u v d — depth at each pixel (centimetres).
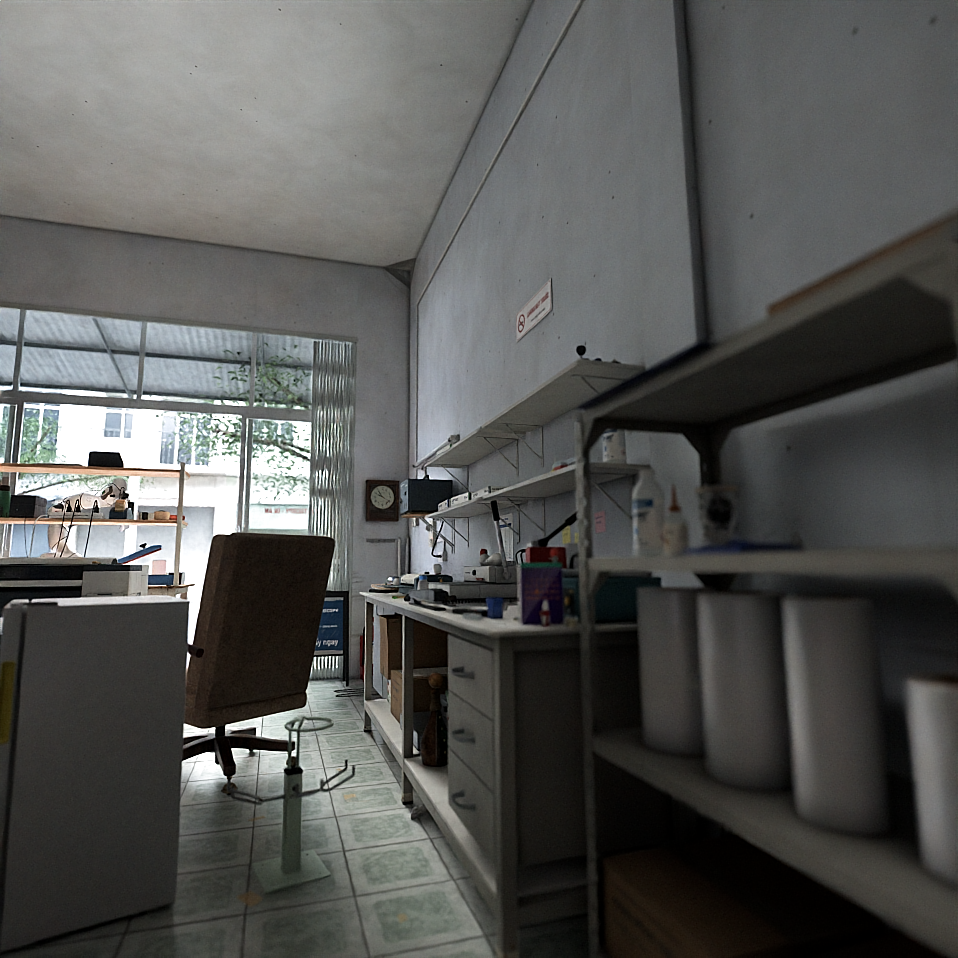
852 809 85.6
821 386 126.4
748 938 103.9
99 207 478.4
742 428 156.9
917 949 100.0
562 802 150.5
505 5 308.3
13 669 155.7
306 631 281.1
